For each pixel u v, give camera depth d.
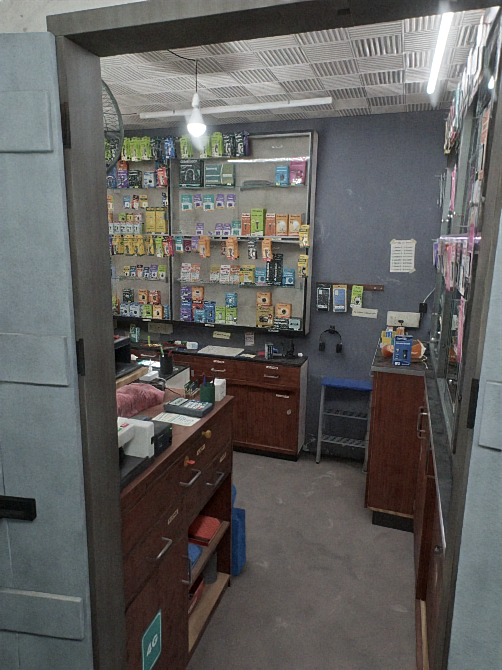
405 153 2.973
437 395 2.069
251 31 0.798
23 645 1.093
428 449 1.823
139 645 1.397
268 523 2.679
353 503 2.895
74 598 1.035
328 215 3.200
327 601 2.122
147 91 2.593
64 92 0.852
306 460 3.434
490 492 0.707
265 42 1.910
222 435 1.925
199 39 0.834
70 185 0.885
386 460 2.591
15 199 0.877
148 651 1.455
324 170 3.153
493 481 0.702
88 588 1.047
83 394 0.971
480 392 0.689
